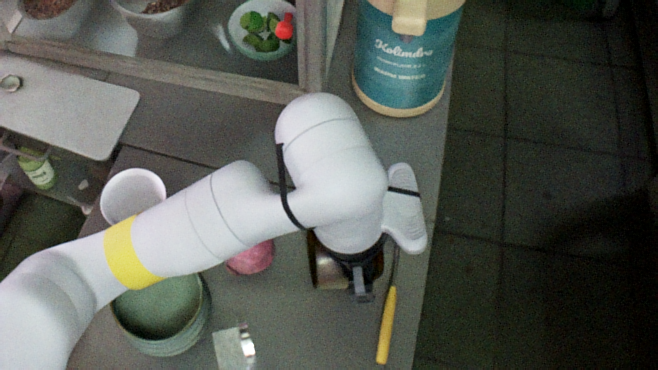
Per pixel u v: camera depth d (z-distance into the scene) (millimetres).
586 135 1429
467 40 1718
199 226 471
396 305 694
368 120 885
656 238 1212
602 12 1660
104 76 1050
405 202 564
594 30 1640
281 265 761
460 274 1275
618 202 1292
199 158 899
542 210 1328
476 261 1286
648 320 1102
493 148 1468
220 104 961
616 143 1393
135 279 521
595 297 1165
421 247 537
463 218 1363
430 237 743
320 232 558
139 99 990
